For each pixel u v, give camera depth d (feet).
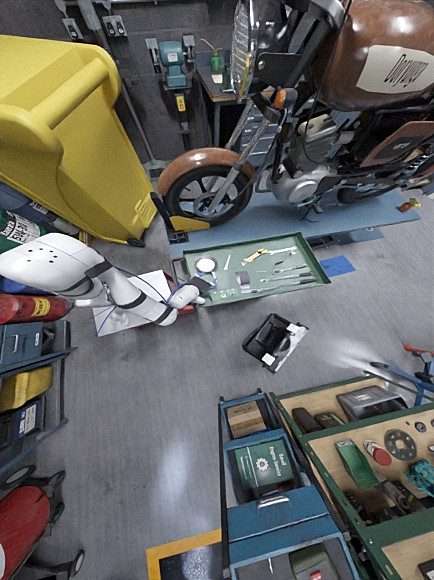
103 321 2.653
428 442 2.723
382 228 6.211
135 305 1.146
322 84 1.525
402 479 2.561
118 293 1.057
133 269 5.591
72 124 2.620
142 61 4.549
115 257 5.758
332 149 6.767
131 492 3.633
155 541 3.373
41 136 1.975
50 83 2.228
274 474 2.525
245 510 1.804
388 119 2.208
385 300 5.205
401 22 1.183
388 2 1.173
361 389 3.978
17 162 2.545
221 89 4.260
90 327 4.903
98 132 3.070
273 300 5.203
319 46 1.244
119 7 3.715
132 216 4.767
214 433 4.005
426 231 6.162
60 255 0.690
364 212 4.237
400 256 5.777
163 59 4.097
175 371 4.486
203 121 6.148
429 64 1.415
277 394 4.295
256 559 1.458
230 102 4.542
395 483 2.511
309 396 3.961
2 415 3.449
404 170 2.837
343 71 1.391
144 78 4.877
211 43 4.464
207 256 2.638
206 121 6.138
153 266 5.632
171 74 4.399
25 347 3.496
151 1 3.716
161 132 6.387
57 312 4.722
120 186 3.986
